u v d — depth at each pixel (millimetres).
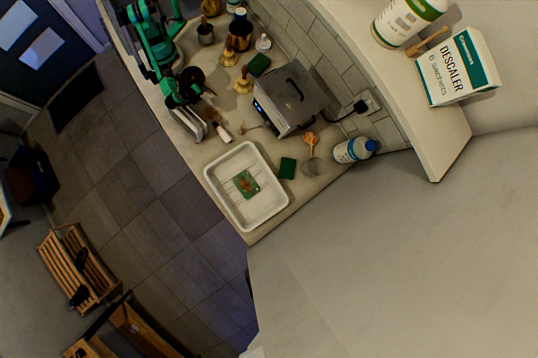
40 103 1137
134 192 1487
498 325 109
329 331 248
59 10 655
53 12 631
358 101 664
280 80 644
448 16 276
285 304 364
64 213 1302
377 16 307
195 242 1605
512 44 201
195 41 758
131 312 1289
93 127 1379
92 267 1273
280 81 644
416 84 356
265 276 518
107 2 626
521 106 253
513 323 98
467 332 128
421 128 356
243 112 812
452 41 251
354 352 195
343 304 280
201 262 1615
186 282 1581
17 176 923
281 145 847
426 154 358
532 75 198
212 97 782
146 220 1510
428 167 370
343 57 611
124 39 674
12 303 480
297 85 656
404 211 380
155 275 1519
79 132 1340
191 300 1587
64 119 1283
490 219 210
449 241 241
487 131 361
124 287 1443
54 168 1269
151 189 1523
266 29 825
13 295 519
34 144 1185
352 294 287
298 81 657
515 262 139
